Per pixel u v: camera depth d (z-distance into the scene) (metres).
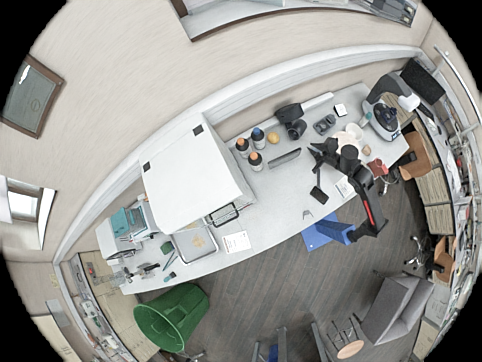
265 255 1.578
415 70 0.507
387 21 0.244
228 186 0.427
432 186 0.816
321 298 1.358
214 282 1.615
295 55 0.500
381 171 0.672
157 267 0.886
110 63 0.221
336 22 0.334
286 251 1.546
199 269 0.866
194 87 0.475
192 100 0.527
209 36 0.314
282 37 0.395
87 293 1.001
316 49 0.487
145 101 0.413
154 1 0.137
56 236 0.584
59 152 0.284
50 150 0.239
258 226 0.852
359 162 0.408
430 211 0.892
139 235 0.817
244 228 0.864
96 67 0.198
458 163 0.456
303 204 0.828
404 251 1.198
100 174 0.548
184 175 0.458
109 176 0.591
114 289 1.391
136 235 0.818
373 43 0.455
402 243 1.232
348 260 1.386
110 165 0.552
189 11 0.313
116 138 0.460
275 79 0.534
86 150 0.390
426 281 0.596
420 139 0.595
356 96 0.865
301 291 1.426
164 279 0.882
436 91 0.439
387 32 0.335
